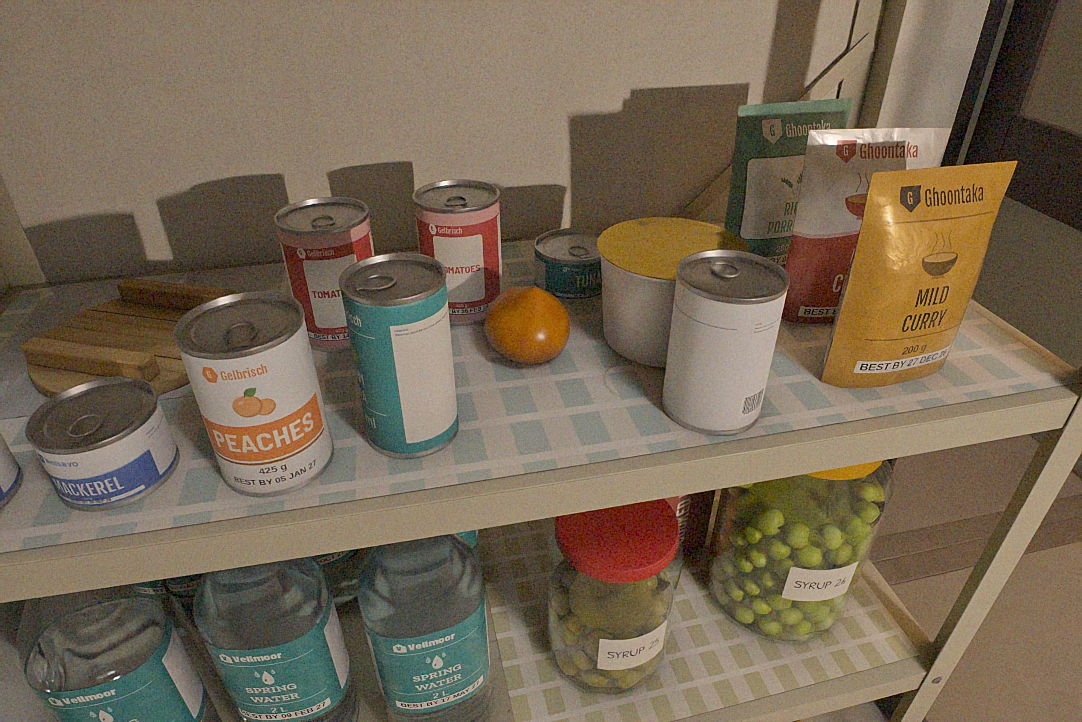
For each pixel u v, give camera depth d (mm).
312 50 630
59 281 684
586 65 693
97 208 662
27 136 613
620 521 657
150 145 642
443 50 656
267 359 384
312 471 441
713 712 701
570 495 455
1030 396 524
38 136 615
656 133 749
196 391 395
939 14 744
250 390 387
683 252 536
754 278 454
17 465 442
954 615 729
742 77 736
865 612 801
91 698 524
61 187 644
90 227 670
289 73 636
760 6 698
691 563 864
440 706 624
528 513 455
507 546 886
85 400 437
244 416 396
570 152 740
